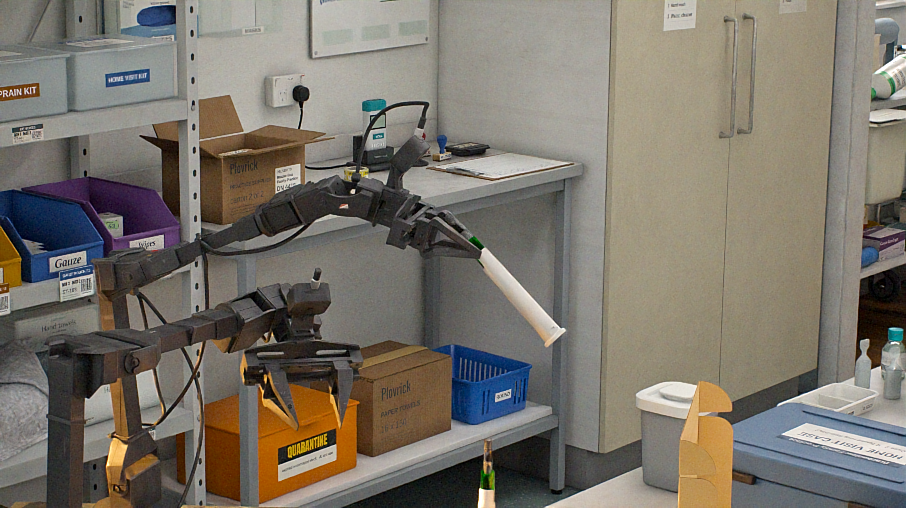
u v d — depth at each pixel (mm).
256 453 4406
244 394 4363
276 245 2648
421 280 5526
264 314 2501
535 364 5383
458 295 5526
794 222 5851
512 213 5348
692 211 5422
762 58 5573
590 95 5111
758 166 5647
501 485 5385
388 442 4901
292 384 4882
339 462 4734
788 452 2810
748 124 5511
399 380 4896
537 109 5232
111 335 2367
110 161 4606
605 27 5044
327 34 5068
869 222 7200
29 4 4361
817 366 6209
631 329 5285
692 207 5419
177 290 4830
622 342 5263
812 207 5918
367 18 5172
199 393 2810
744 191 5611
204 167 4359
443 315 5575
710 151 5444
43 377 4204
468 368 5399
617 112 5082
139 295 2785
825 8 5794
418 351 5072
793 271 5891
